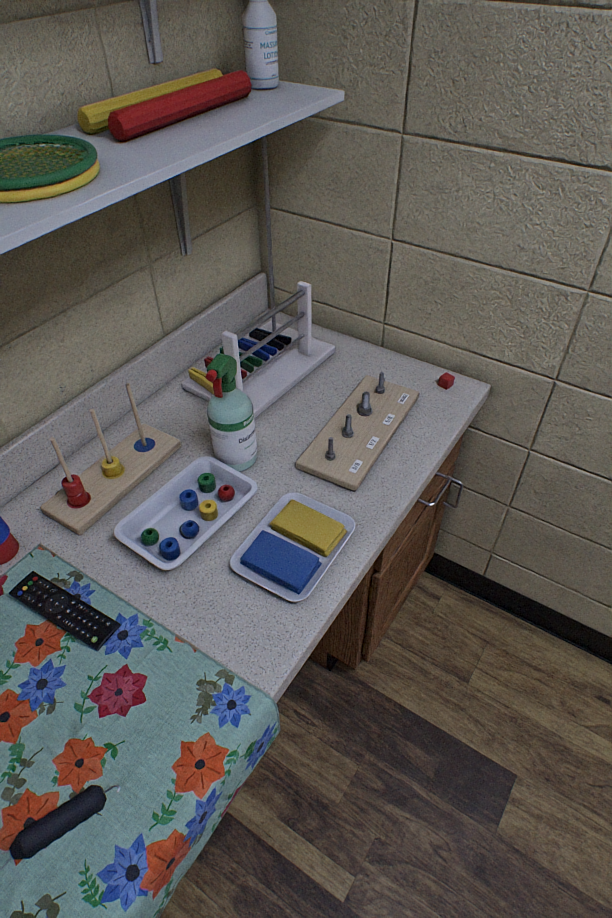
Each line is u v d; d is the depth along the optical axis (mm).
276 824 1369
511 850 1330
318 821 1373
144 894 664
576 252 1042
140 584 944
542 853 1325
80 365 1111
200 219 1230
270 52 1007
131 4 915
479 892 1275
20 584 921
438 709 1556
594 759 1465
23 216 660
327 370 1351
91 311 1083
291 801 1403
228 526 1027
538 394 1259
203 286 1321
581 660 1651
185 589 937
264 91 1041
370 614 1358
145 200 1088
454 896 1270
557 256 1064
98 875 667
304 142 1205
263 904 1263
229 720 787
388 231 1222
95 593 931
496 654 1665
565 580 1555
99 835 695
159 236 1152
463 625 1730
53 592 909
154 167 770
